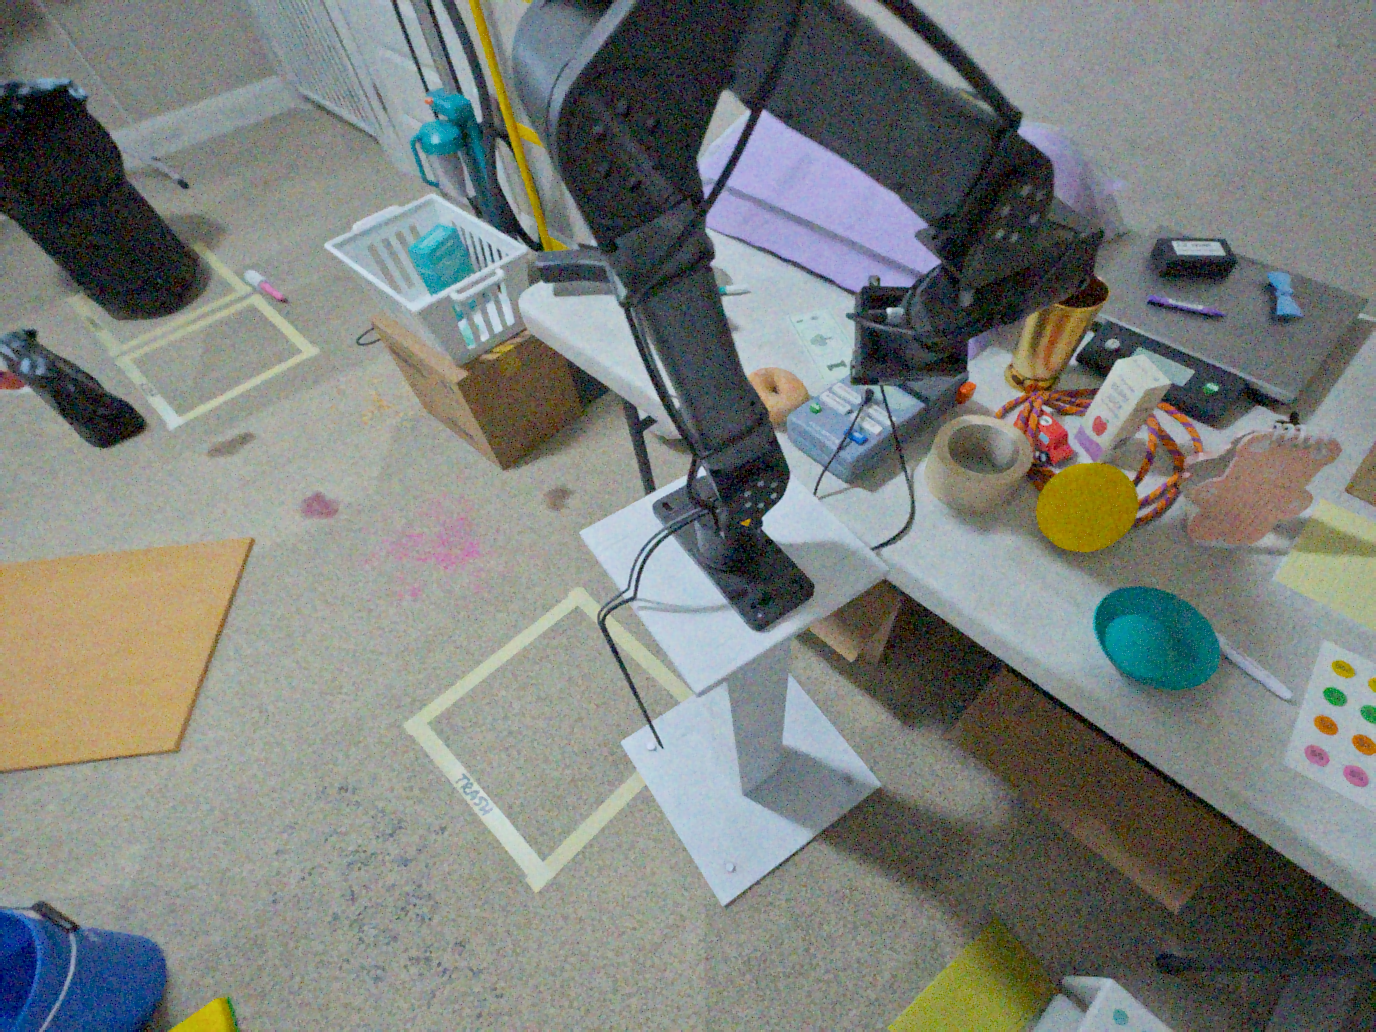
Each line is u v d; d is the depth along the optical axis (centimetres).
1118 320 76.8
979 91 30.0
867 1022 104.6
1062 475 59.2
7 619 151.8
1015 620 59.5
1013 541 64.3
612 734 132.5
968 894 114.1
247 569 158.8
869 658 138.2
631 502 165.6
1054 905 112.6
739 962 109.9
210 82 280.1
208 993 110.4
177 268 212.6
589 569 154.9
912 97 30.1
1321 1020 94.5
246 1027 107.6
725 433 43.4
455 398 155.3
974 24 92.1
